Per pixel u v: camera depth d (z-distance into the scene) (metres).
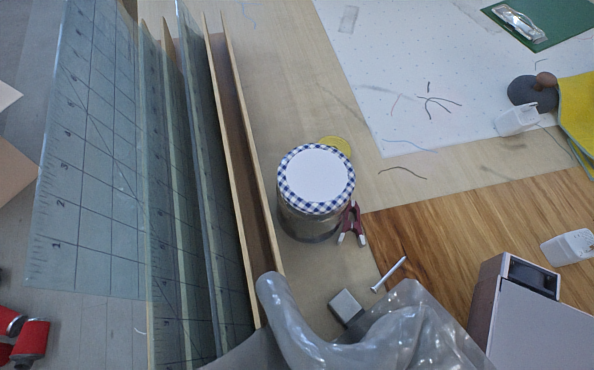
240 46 0.469
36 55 1.700
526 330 0.258
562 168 0.388
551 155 0.396
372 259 0.324
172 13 0.499
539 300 0.270
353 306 0.291
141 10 0.499
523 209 0.357
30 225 1.254
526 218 0.352
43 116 1.510
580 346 0.254
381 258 0.324
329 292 0.307
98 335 1.081
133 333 1.088
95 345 1.066
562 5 0.544
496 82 0.454
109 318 1.107
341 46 0.477
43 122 1.493
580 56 0.488
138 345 1.071
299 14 0.510
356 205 0.340
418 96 0.435
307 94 0.429
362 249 0.329
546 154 0.397
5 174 1.235
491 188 0.368
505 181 0.375
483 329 0.266
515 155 0.394
